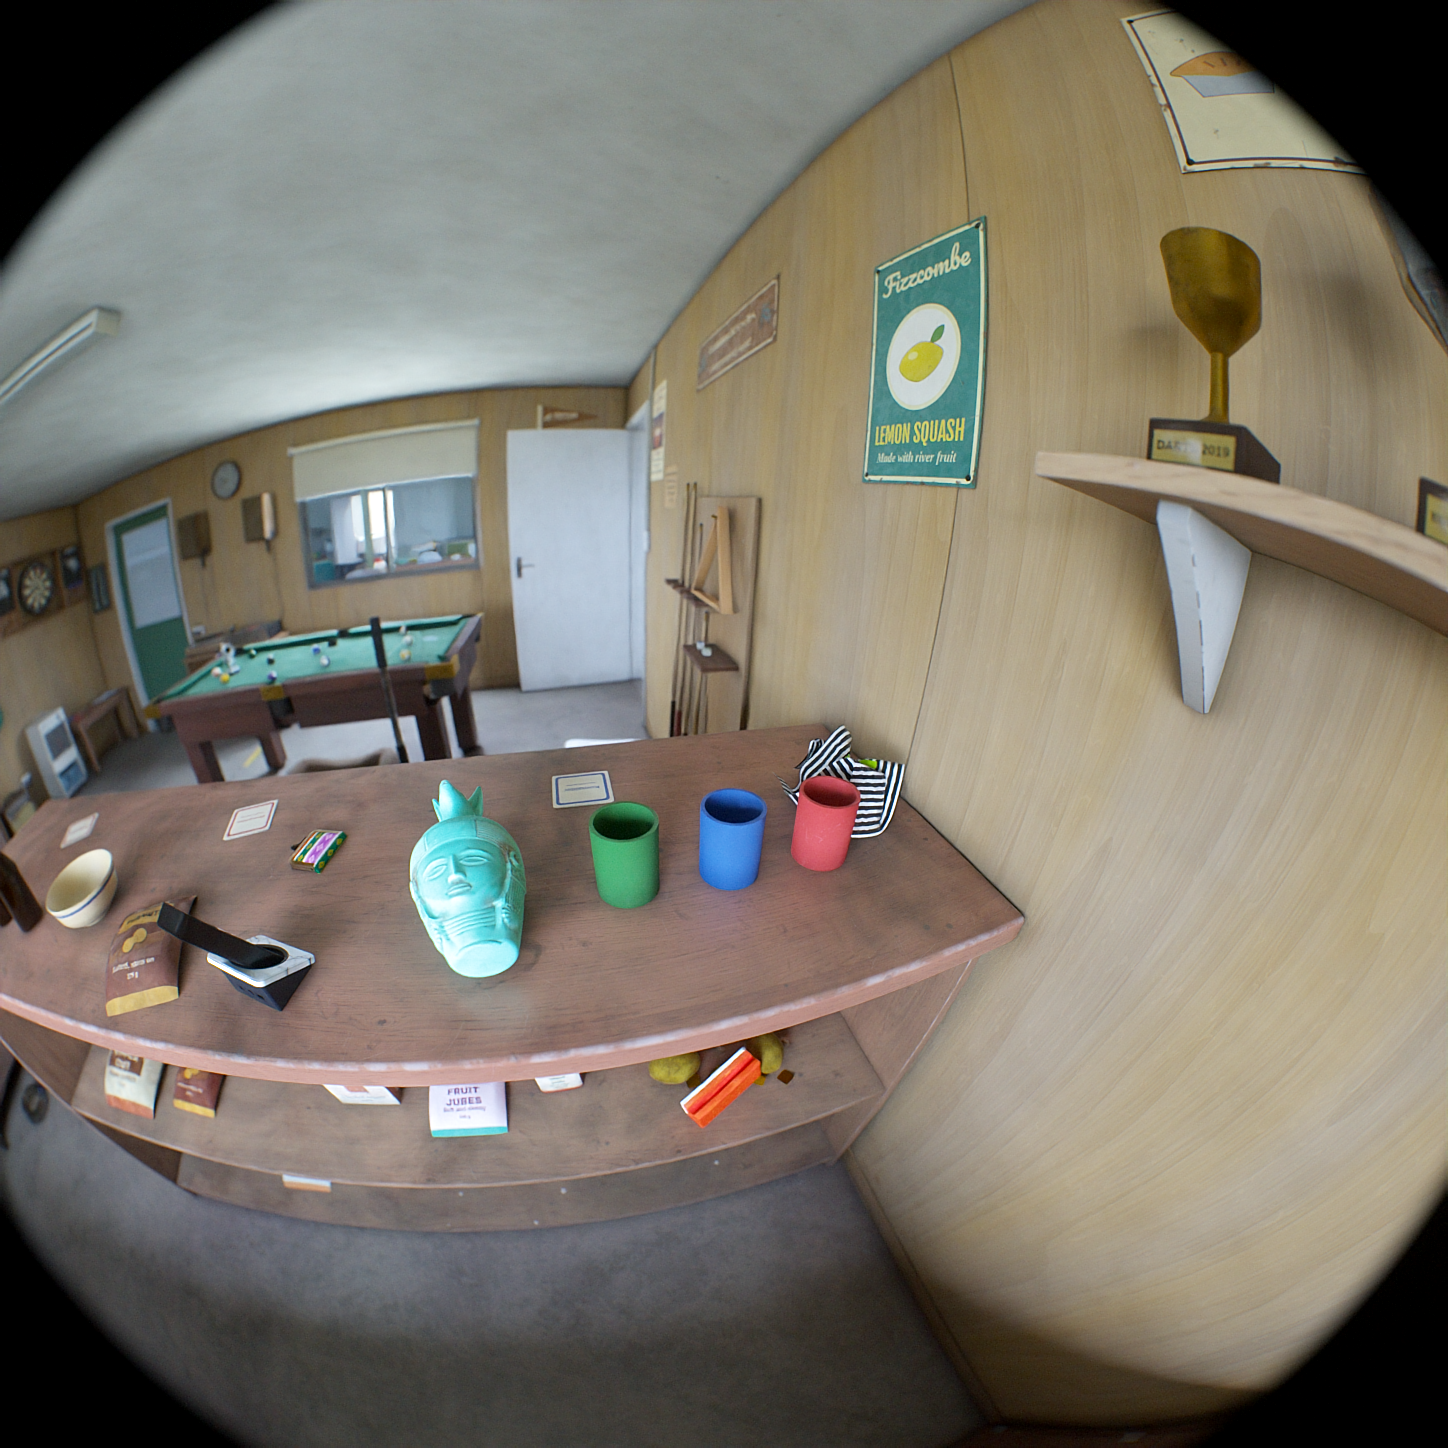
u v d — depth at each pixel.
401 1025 0.370
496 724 3.305
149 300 0.404
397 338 1.577
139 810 0.546
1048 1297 0.335
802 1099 0.759
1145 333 0.265
